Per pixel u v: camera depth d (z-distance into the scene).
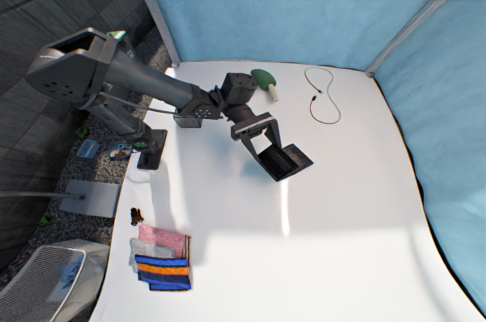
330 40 0.610
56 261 0.981
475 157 0.358
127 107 1.578
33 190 1.056
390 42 0.562
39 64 0.174
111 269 0.399
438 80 0.437
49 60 0.181
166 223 0.462
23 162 0.999
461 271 0.381
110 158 1.337
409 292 0.371
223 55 0.742
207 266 0.413
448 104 0.419
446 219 0.405
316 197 0.495
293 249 0.432
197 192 0.502
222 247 0.436
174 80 0.299
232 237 0.448
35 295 0.844
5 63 0.921
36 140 1.068
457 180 0.395
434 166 0.452
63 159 1.301
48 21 1.101
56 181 1.231
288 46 0.670
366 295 0.369
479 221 0.350
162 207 0.482
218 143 0.571
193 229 0.456
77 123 1.427
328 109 0.636
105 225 1.105
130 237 0.440
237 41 0.664
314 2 0.467
